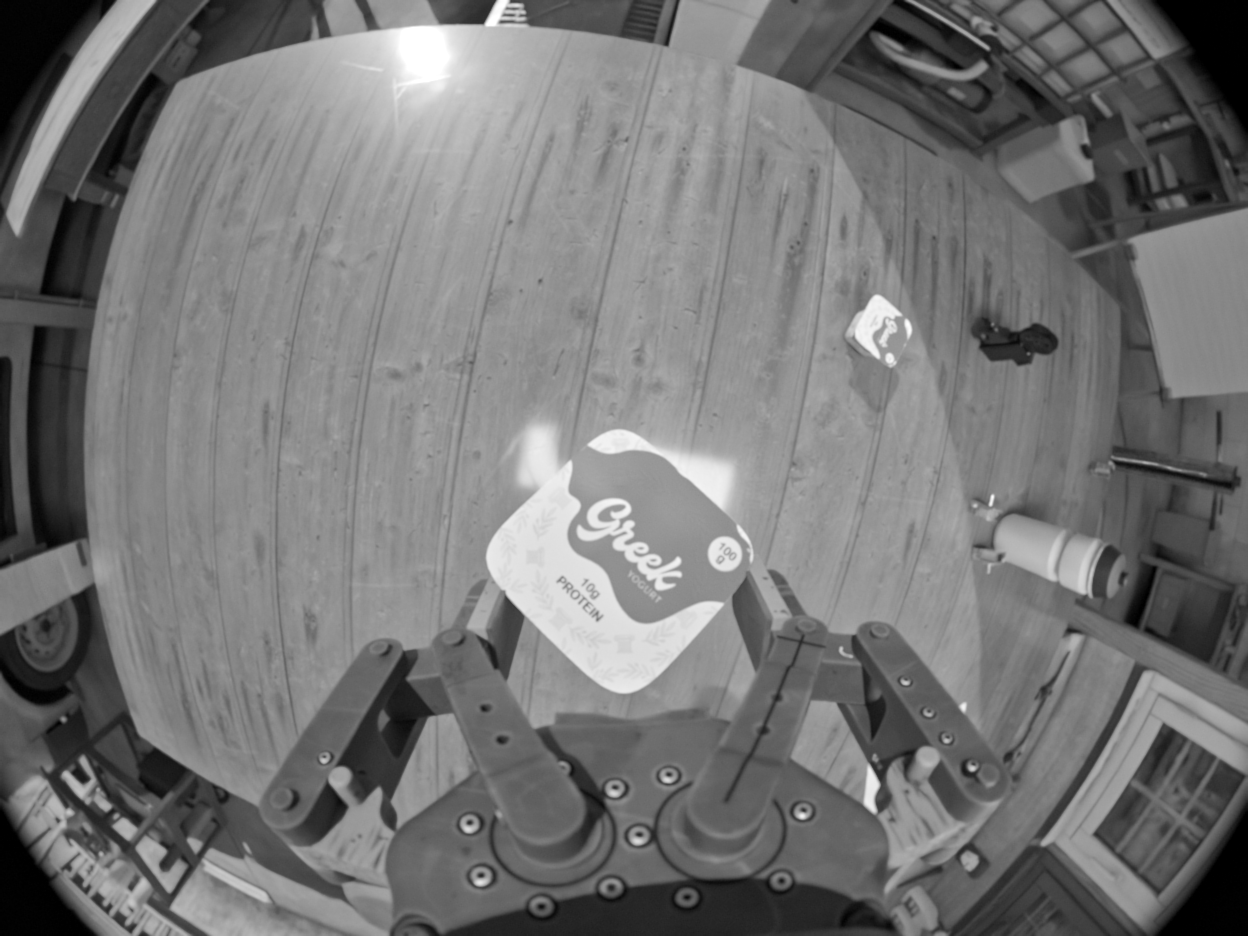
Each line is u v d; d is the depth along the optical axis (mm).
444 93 400
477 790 64
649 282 459
